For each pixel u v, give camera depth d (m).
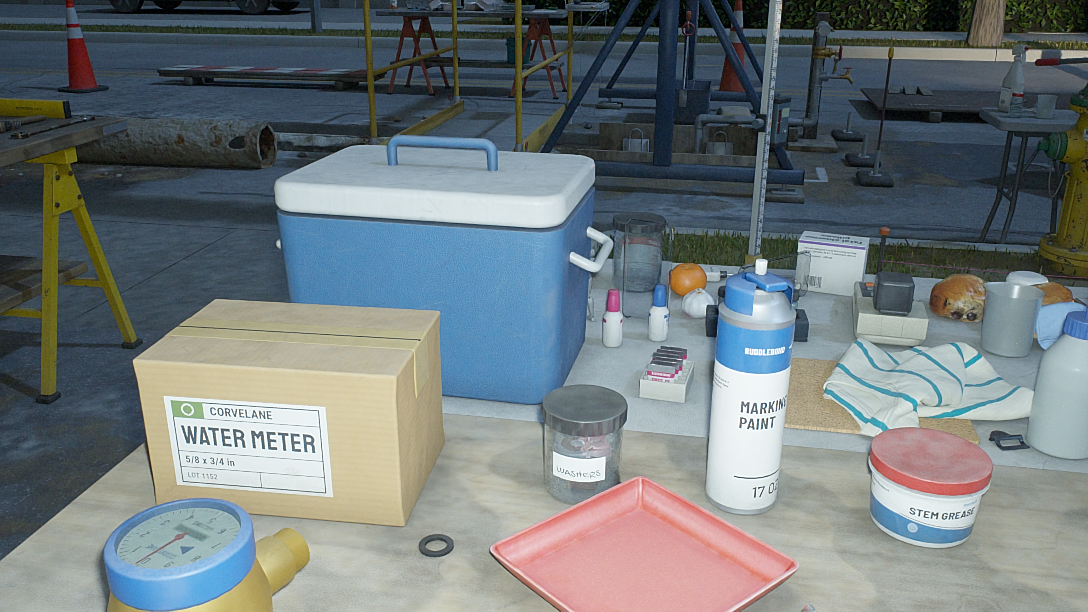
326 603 0.743
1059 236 3.662
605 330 1.376
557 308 1.161
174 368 0.816
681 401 1.210
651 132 7.216
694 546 0.801
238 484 0.848
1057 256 3.601
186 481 0.855
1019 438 1.112
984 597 0.751
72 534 0.830
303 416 0.813
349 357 0.824
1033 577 0.775
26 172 5.967
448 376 1.211
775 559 0.756
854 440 1.118
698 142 6.990
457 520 0.852
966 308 1.465
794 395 1.222
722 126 7.105
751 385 0.814
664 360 1.226
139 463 0.947
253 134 5.966
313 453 0.825
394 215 1.143
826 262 1.588
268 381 0.807
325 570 0.782
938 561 0.796
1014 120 3.920
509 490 0.900
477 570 0.783
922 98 8.374
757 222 3.264
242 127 5.995
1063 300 1.380
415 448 0.865
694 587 0.749
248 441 0.830
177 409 0.829
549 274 1.133
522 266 1.128
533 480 0.917
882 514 0.831
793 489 0.903
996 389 1.209
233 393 0.817
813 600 0.747
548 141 5.502
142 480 0.916
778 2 3.014
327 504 0.844
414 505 0.871
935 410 1.154
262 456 0.834
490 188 1.137
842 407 1.190
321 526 0.843
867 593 0.756
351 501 0.839
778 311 0.798
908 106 7.925
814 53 6.627
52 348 2.898
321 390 0.803
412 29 9.108
